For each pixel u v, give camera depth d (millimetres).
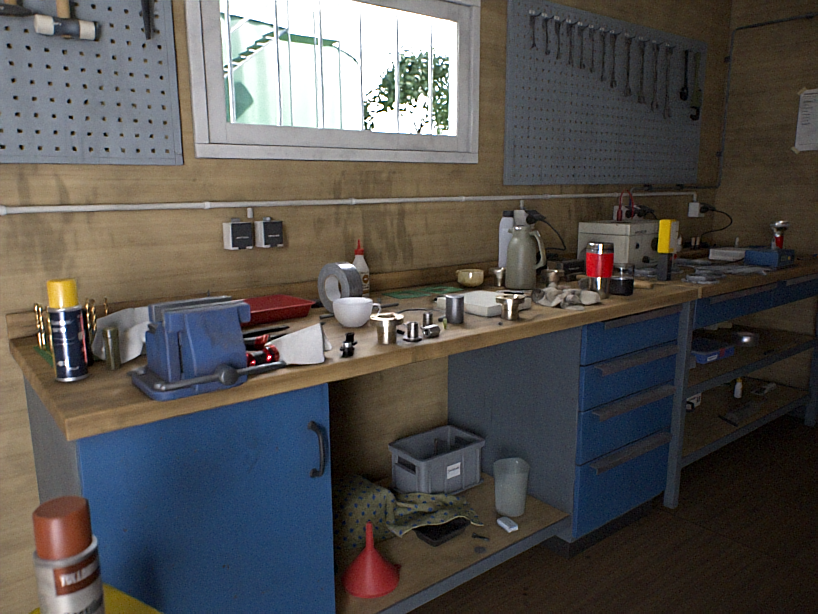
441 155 2310
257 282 1950
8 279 1544
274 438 1311
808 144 3211
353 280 1766
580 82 2720
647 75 3013
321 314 1812
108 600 923
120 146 1638
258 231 1895
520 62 2481
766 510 2441
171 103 1700
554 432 2078
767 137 3360
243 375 1069
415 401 2429
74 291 1190
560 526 2034
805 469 2787
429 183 2312
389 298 2060
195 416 1198
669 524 2345
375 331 1596
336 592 1682
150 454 1155
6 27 1466
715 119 3494
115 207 1647
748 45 3377
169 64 1682
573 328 1964
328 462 1405
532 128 2579
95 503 1108
